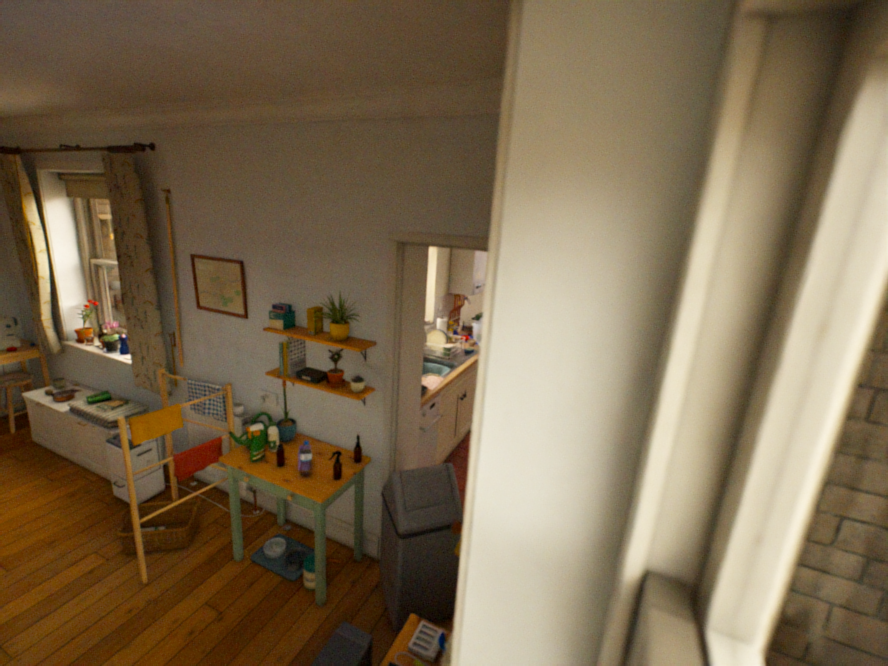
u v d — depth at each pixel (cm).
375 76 176.9
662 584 42.6
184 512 293.6
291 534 279.9
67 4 129.1
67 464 338.1
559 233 48.8
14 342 380.1
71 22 142.2
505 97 48.7
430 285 422.6
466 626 67.0
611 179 45.4
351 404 249.3
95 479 322.2
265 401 276.1
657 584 42.6
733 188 35.1
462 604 66.9
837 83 30.4
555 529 56.8
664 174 43.3
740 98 32.8
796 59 31.9
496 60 151.3
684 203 43.1
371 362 236.7
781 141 33.2
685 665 34.7
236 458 238.1
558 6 44.3
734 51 32.5
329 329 244.8
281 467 232.5
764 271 35.4
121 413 315.7
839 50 30.8
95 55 173.3
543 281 50.7
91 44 161.2
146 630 211.0
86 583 234.6
